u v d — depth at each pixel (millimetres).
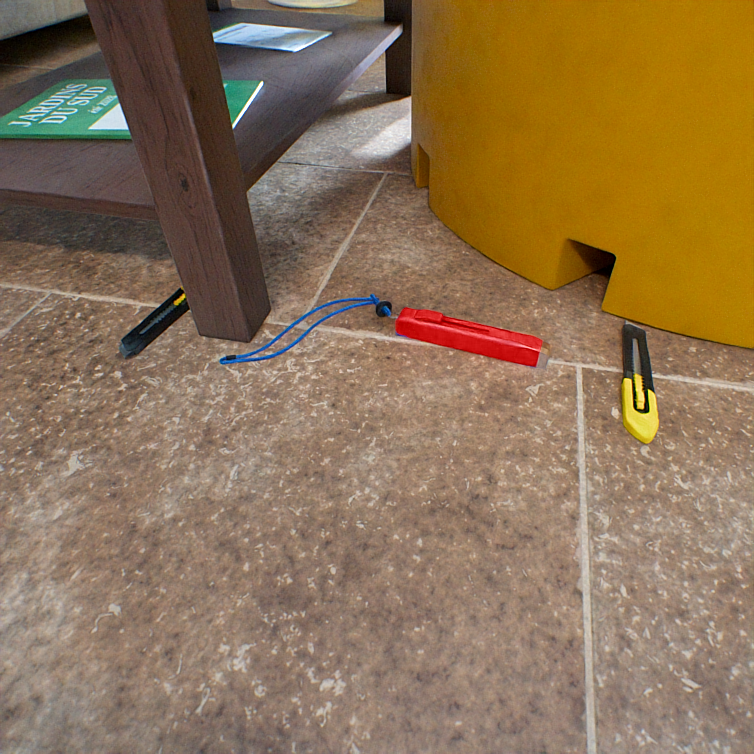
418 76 718
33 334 565
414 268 668
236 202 488
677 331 579
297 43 920
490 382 524
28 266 659
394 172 876
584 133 509
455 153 662
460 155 653
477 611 363
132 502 420
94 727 311
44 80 754
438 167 713
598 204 539
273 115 663
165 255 682
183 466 446
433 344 567
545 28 485
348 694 325
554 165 548
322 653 342
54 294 617
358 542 399
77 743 305
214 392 508
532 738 311
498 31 526
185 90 391
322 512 417
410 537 403
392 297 623
